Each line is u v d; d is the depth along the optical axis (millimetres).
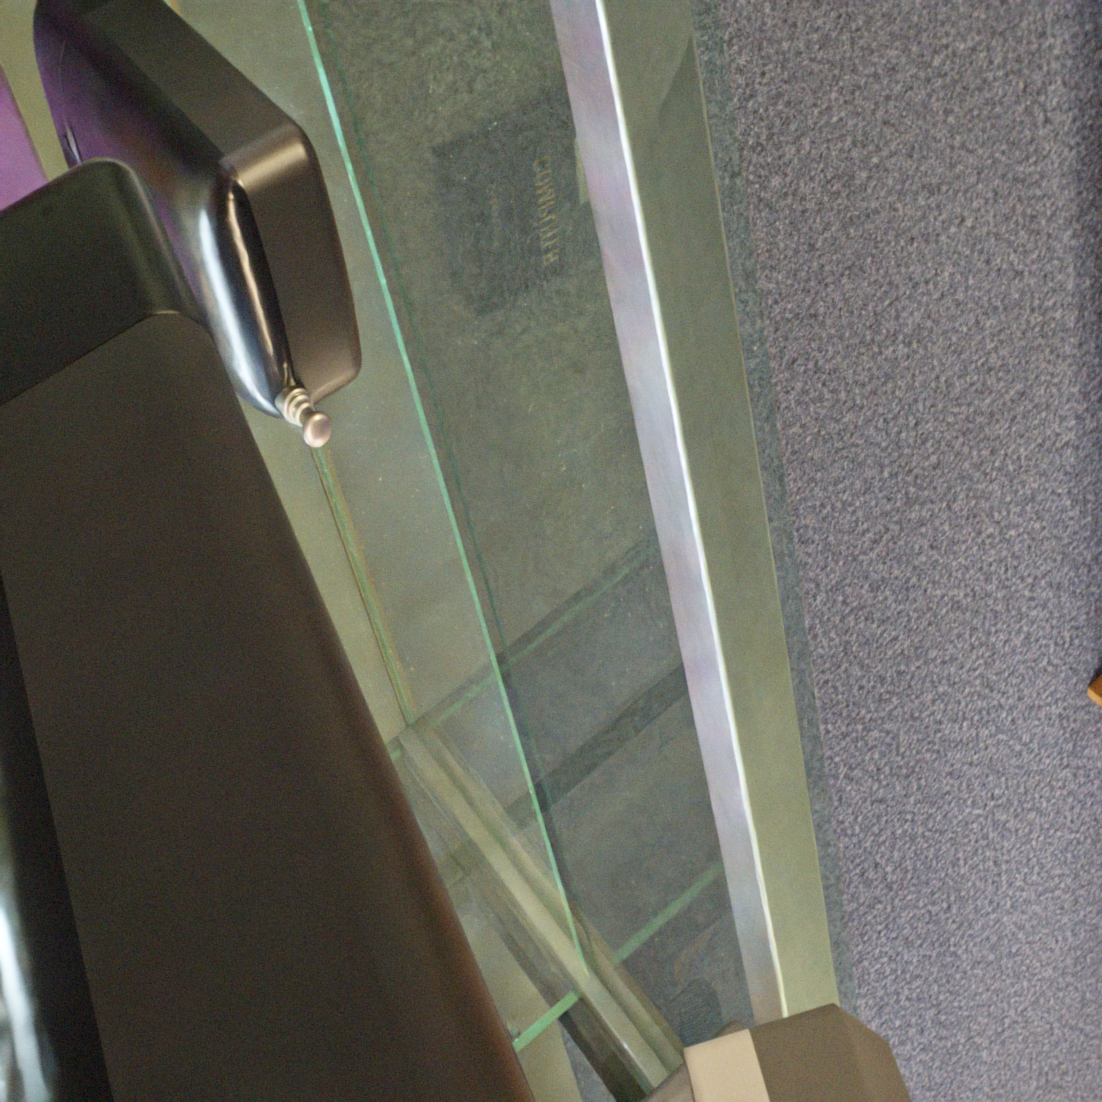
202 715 81
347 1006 68
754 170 1890
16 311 110
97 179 118
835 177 1967
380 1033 66
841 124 1937
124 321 105
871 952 2761
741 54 1809
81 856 77
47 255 113
